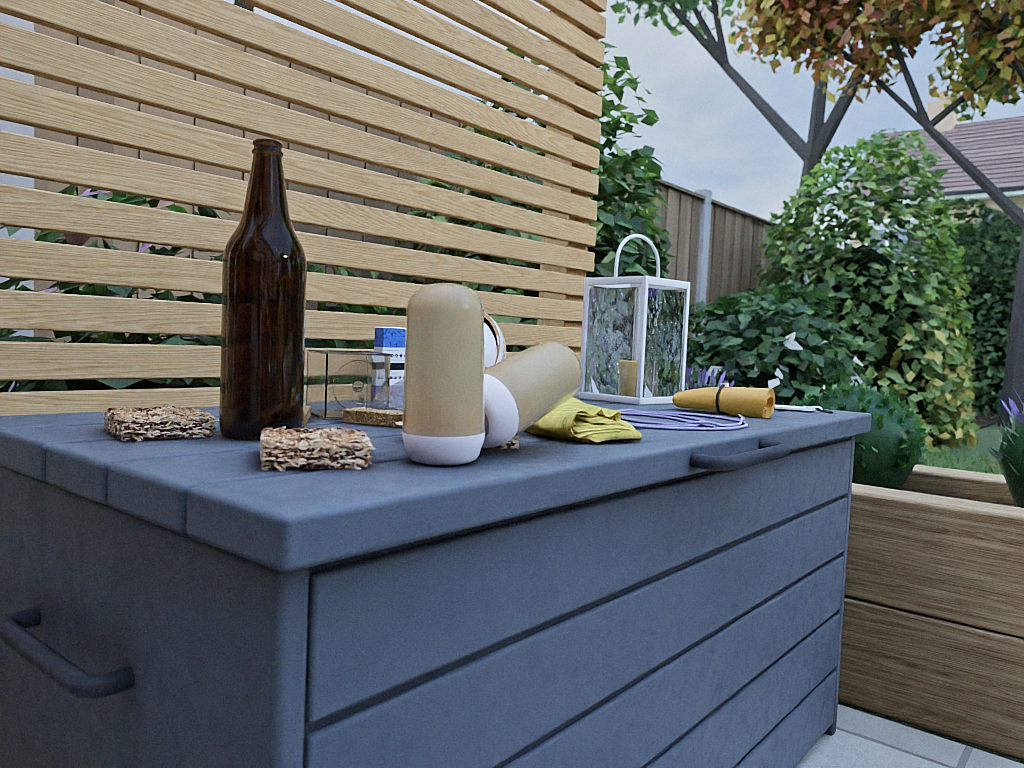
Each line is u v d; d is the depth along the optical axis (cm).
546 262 162.8
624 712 75.2
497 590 58.7
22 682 68.7
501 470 58.3
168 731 52.1
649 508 76.3
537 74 156.1
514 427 64.0
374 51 124.1
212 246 104.8
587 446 73.7
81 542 60.4
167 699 52.1
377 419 82.6
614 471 66.8
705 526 86.6
